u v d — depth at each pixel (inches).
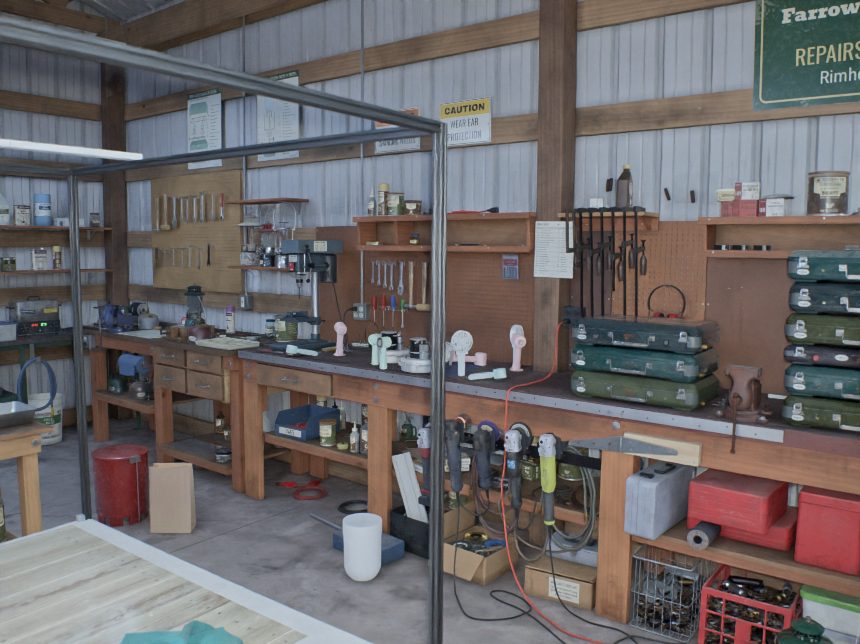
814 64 115.23
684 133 130.83
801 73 116.55
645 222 130.61
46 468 194.88
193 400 210.52
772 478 100.68
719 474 113.03
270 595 125.46
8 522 155.75
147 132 239.59
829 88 114.16
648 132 134.98
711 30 127.10
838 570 98.06
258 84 36.22
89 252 246.17
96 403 221.33
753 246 117.75
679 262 130.85
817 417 97.61
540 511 124.69
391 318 174.90
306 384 158.52
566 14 136.89
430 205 168.78
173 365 190.21
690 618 115.64
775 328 121.41
